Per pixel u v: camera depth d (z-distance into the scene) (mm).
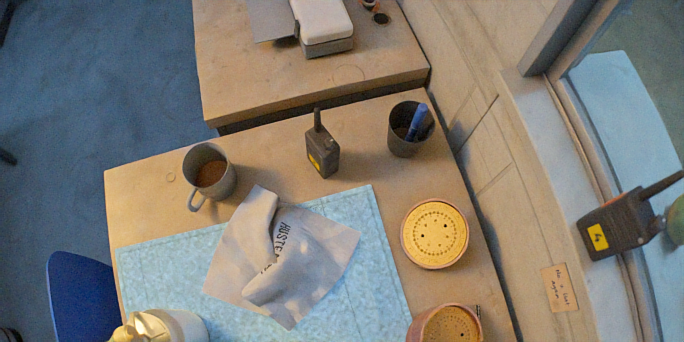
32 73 1696
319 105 793
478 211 732
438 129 762
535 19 416
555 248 491
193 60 1702
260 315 622
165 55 1715
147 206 691
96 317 669
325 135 632
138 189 703
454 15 618
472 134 683
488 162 648
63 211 1415
